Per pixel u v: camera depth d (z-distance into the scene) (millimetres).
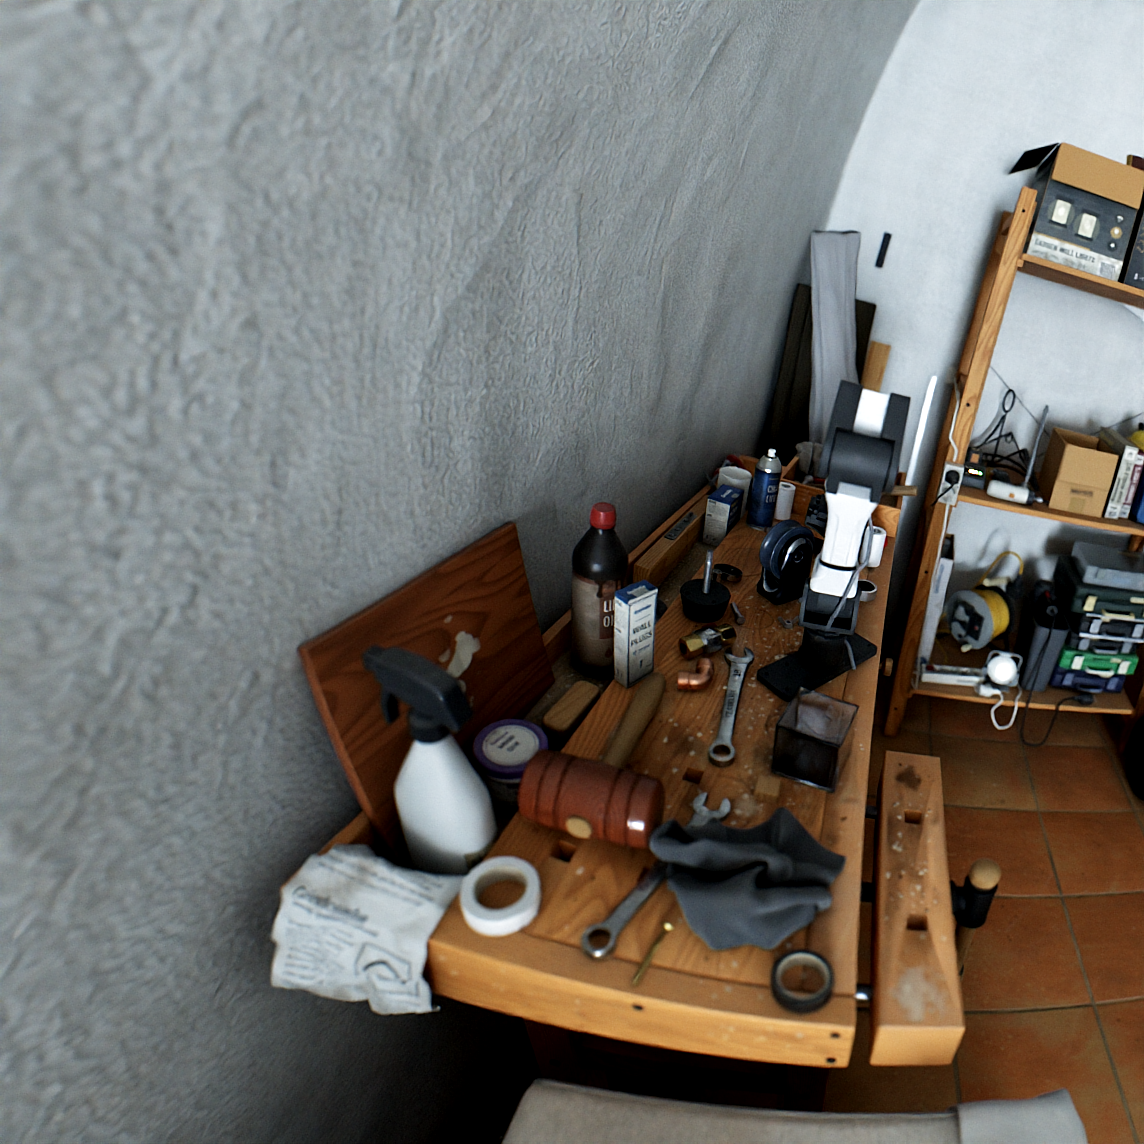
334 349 228
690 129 752
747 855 338
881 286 1992
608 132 542
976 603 1859
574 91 450
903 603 2031
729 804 426
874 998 302
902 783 559
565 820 293
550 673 490
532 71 377
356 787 201
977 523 2141
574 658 535
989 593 1947
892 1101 516
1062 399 2191
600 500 717
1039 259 1611
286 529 191
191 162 115
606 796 322
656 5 538
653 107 623
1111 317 2218
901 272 2006
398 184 263
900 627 2033
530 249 459
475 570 400
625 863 310
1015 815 1396
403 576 306
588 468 673
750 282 1270
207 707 124
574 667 539
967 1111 252
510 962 184
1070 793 1551
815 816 464
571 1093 163
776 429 1690
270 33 136
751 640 719
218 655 135
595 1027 198
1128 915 1099
